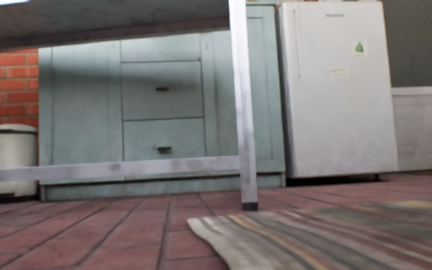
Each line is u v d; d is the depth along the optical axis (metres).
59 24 1.300
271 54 1.667
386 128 1.635
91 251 0.549
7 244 0.626
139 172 0.946
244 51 0.943
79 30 1.367
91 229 0.749
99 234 0.685
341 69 1.641
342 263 0.392
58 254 0.534
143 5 1.188
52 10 1.184
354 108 1.629
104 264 0.463
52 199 1.541
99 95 1.581
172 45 1.626
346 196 1.114
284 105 1.700
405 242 0.470
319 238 0.524
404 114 2.198
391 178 1.828
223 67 1.647
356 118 1.626
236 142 1.619
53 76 1.570
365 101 1.638
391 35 2.238
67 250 0.558
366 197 1.064
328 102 1.620
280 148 1.627
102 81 1.588
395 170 1.620
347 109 1.626
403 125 2.190
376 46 1.670
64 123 1.554
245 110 0.936
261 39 1.678
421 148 2.186
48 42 1.388
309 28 1.647
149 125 1.581
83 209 1.143
